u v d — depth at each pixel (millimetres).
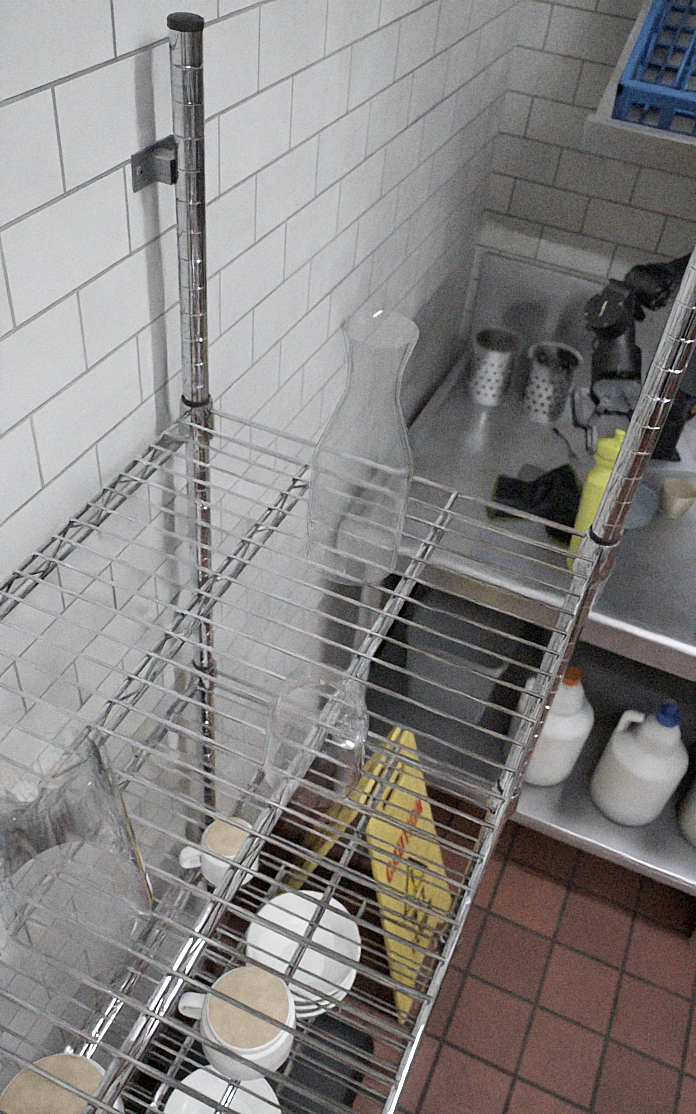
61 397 760
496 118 1721
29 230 655
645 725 1842
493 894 2091
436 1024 1875
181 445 905
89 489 851
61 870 544
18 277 662
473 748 2072
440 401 1903
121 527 933
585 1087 1814
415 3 1166
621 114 1217
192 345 851
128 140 724
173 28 672
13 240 644
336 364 1369
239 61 833
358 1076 1567
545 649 709
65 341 739
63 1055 778
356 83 1085
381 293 1449
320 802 2223
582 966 1990
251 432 1159
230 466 1135
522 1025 1889
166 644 1144
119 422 858
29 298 681
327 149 1074
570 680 1851
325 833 1743
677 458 1853
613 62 1626
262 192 962
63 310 723
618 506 774
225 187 888
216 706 1408
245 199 933
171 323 883
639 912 2092
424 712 2133
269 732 629
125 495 795
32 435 742
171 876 547
